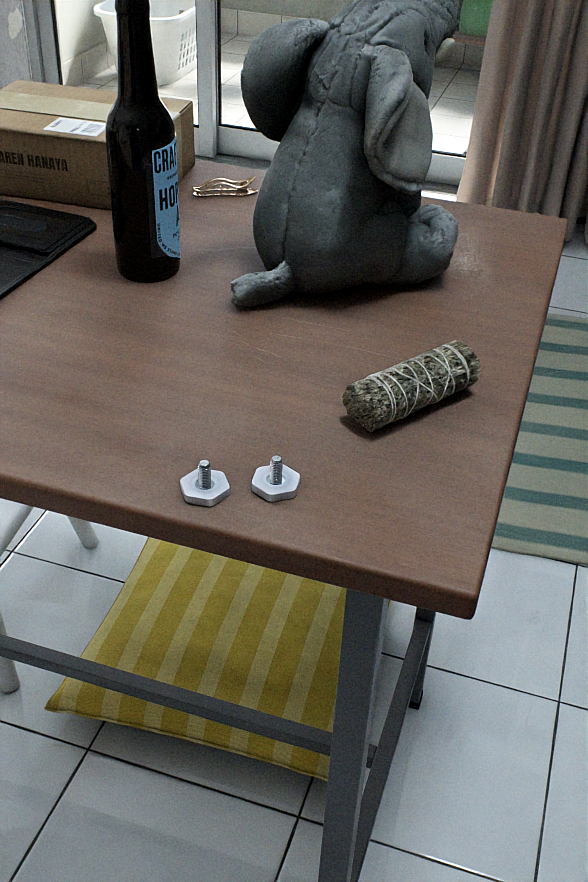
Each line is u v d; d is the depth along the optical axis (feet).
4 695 4.474
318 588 4.686
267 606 4.539
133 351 2.389
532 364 2.411
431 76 2.513
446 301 2.652
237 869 3.841
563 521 5.558
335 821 2.519
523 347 2.470
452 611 1.798
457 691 4.585
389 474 2.035
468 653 4.774
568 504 5.684
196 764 4.217
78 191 3.037
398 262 2.596
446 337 2.497
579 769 4.265
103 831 3.950
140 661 4.318
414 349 2.443
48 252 2.788
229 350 2.408
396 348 2.444
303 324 2.524
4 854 3.856
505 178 8.291
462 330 2.528
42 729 4.333
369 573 1.811
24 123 3.004
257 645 4.355
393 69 2.291
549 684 4.638
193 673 4.260
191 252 2.837
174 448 2.081
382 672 4.660
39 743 4.274
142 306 2.570
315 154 2.450
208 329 2.486
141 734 4.330
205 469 1.923
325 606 4.584
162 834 3.949
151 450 2.072
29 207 2.992
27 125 2.991
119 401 2.214
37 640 4.744
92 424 2.140
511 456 2.110
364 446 2.110
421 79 2.457
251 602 4.548
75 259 2.775
